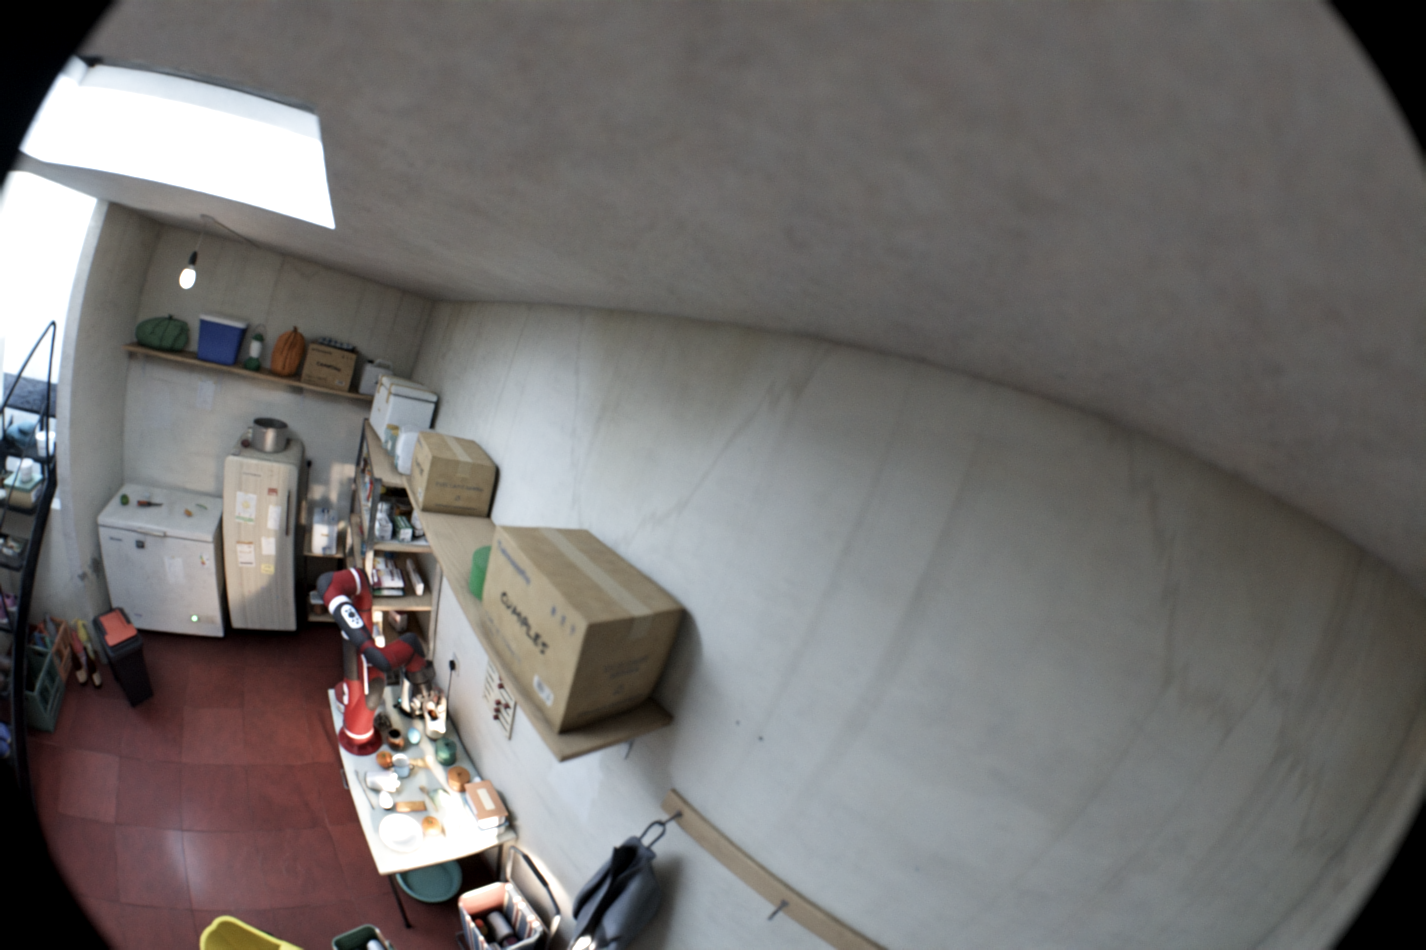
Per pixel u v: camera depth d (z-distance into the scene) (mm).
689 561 844
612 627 660
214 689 1220
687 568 845
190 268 731
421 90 218
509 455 1400
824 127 209
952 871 438
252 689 1462
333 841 1050
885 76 148
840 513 670
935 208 245
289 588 2003
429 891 1125
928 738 525
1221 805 203
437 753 1350
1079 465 457
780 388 767
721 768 731
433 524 1189
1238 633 268
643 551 927
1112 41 60
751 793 683
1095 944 231
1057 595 454
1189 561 339
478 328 1867
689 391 903
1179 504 358
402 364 2758
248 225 872
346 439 2580
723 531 804
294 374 2089
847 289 463
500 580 793
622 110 243
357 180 440
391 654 1084
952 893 424
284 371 1912
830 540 674
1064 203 170
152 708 719
